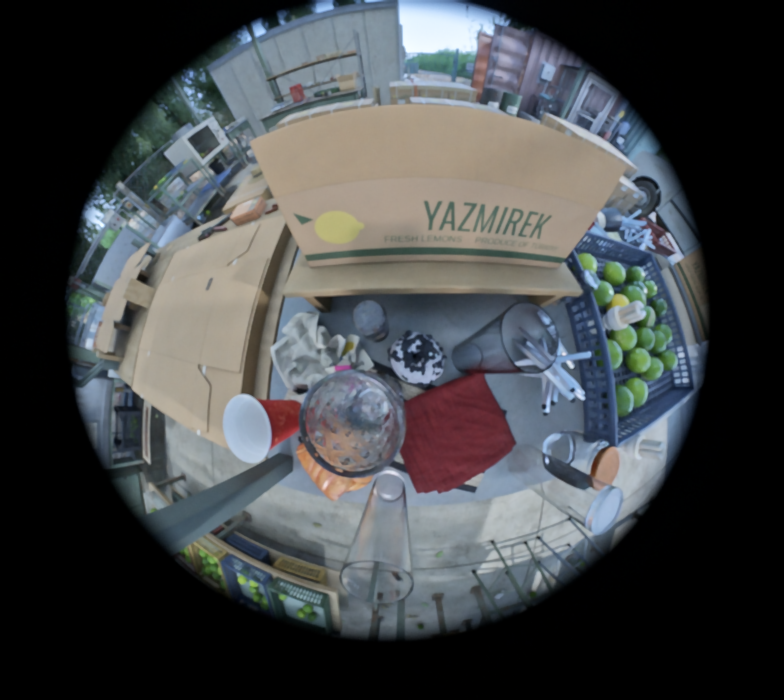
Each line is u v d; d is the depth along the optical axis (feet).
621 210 3.362
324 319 0.994
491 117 0.271
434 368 0.752
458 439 0.710
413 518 2.363
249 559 1.216
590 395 0.678
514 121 0.263
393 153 0.388
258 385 1.079
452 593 1.420
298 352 0.819
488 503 2.309
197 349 1.059
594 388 0.625
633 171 2.314
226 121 10.665
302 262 0.817
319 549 2.100
